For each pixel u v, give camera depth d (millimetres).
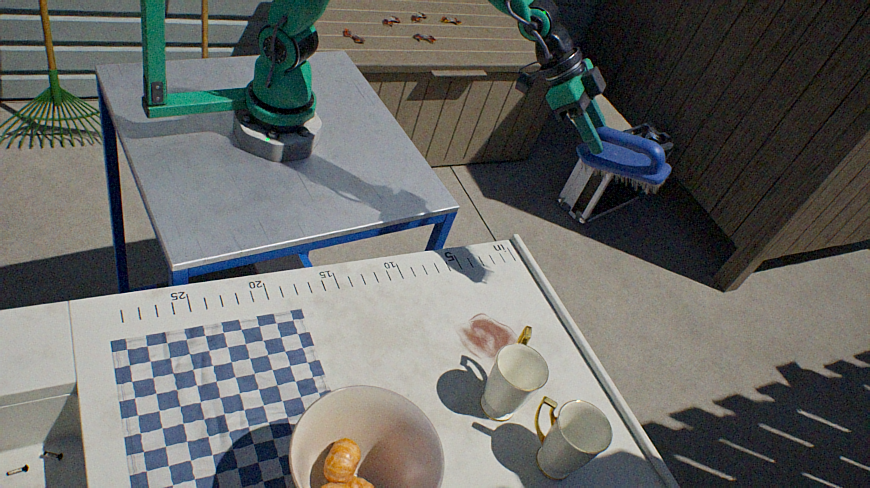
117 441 904
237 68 1496
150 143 1260
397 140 1469
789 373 2697
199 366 1012
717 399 2497
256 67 1234
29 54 2482
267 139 1286
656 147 1020
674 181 3457
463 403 1092
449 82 2649
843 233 2975
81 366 963
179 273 1103
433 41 2624
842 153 2399
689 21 2920
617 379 2435
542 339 1232
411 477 875
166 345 1021
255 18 2752
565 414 1018
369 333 1139
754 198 2742
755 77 2670
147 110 1195
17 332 972
